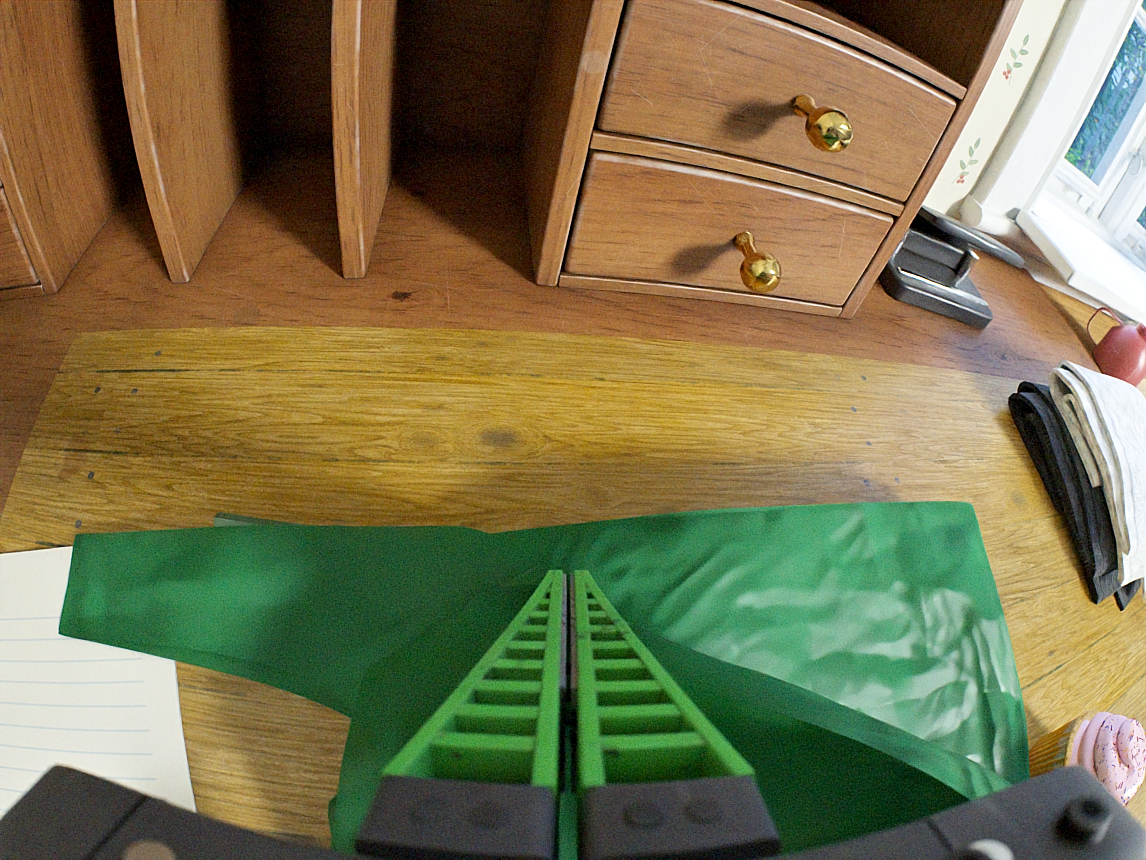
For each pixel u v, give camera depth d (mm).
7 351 195
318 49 287
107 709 125
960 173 429
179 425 197
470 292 273
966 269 375
